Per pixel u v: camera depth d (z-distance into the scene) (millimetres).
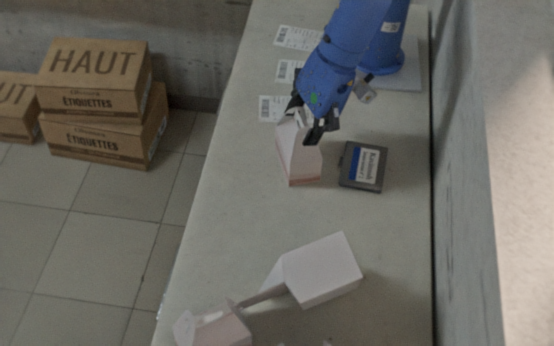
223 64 2402
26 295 2045
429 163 1275
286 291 1042
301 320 1046
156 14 2278
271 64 1465
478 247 852
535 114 914
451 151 1123
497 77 966
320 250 927
